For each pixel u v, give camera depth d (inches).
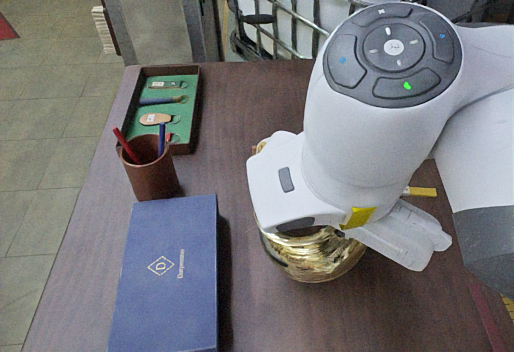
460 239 10.02
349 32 8.89
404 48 8.48
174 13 38.82
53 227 67.64
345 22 9.20
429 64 8.19
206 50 44.10
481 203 9.30
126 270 21.57
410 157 9.47
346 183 10.87
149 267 21.71
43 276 61.46
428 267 23.83
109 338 19.10
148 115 32.66
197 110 33.77
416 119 8.22
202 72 37.68
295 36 82.52
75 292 22.50
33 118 87.09
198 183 28.16
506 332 21.23
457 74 8.20
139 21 39.03
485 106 9.69
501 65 9.30
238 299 22.32
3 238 66.04
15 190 73.11
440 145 10.66
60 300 22.17
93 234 25.15
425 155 10.11
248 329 21.18
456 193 10.10
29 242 65.57
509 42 9.95
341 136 9.09
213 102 34.55
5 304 58.34
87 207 26.60
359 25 8.91
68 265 23.65
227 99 34.86
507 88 9.62
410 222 14.37
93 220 25.89
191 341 19.05
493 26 10.64
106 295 22.39
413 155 9.45
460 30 9.07
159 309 20.11
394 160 9.37
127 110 31.87
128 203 26.87
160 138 25.14
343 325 21.39
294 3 77.58
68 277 23.12
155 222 23.74
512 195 8.79
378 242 16.13
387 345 20.70
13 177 75.27
